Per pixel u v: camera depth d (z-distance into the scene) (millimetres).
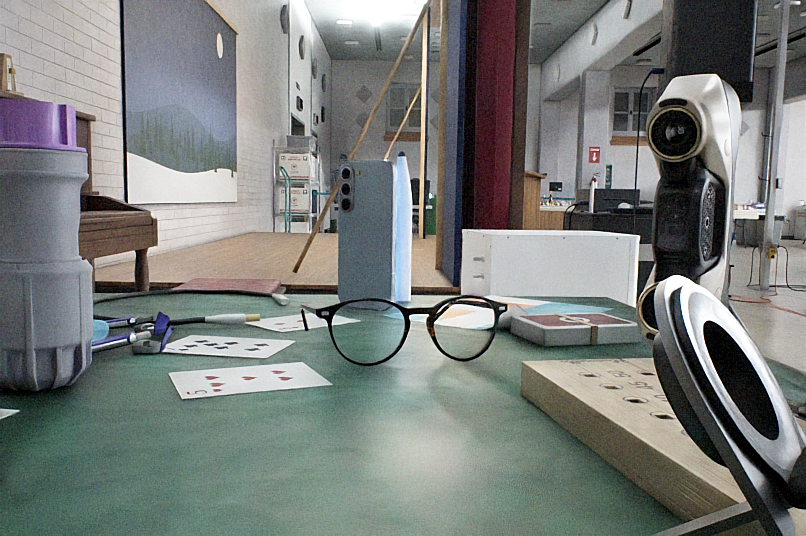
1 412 370
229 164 6970
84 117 2904
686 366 142
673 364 143
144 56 4596
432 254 5425
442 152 4184
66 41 3561
